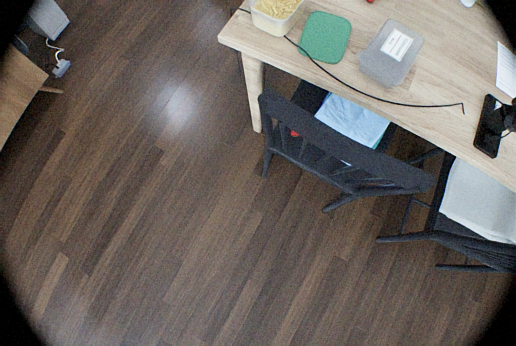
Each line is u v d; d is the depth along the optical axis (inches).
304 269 47.97
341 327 45.16
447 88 24.45
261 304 46.52
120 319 45.89
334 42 25.54
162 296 47.03
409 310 45.50
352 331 44.91
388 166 17.63
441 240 31.74
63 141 55.36
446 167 34.68
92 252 49.15
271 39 26.05
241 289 47.25
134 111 56.79
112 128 55.86
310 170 34.58
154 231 50.13
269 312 46.14
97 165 53.75
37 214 51.16
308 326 45.36
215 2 64.46
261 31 26.34
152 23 63.18
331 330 45.07
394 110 23.86
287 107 18.56
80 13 65.43
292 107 18.56
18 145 55.45
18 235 49.97
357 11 26.97
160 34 62.14
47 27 58.78
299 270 47.94
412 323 44.84
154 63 59.92
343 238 49.26
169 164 53.53
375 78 24.75
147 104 57.16
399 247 48.57
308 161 34.72
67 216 51.02
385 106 23.97
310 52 25.25
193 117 56.13
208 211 50.97
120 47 61.51
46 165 53.98
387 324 45.00
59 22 61.50
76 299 46.74
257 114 45.58
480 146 22.42
